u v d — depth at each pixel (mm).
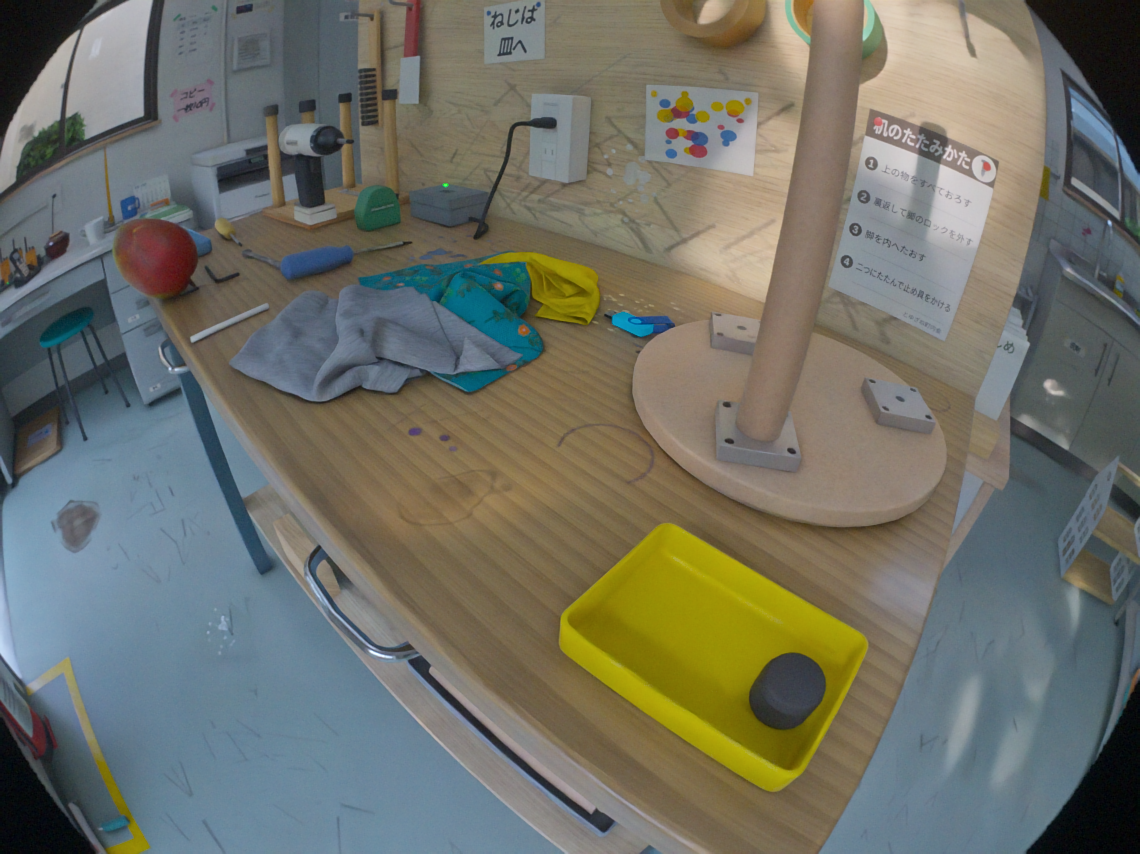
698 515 332
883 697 224
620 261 700
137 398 1863
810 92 223
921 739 921
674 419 375
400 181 1000
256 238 788
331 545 309
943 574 1329
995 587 1268
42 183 1293
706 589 282
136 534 1294
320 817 787
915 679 1059
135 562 1212
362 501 327
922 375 506
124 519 1332
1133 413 1349
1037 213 1799
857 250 514
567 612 243
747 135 538
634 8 539
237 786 796
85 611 1034
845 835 767
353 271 646
